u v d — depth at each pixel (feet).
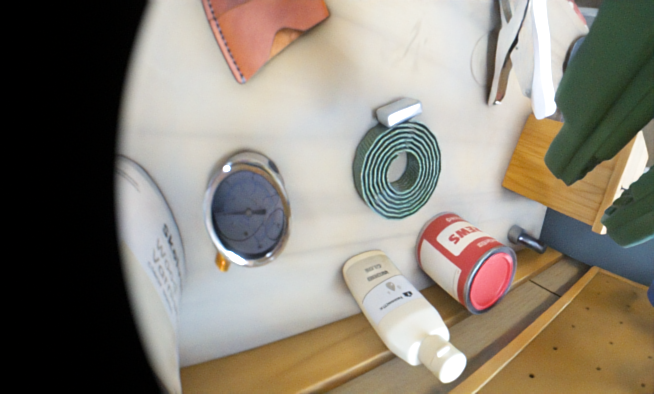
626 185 1.107
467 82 0.729
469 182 0.911
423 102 0.590
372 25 0.328
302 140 0.250
